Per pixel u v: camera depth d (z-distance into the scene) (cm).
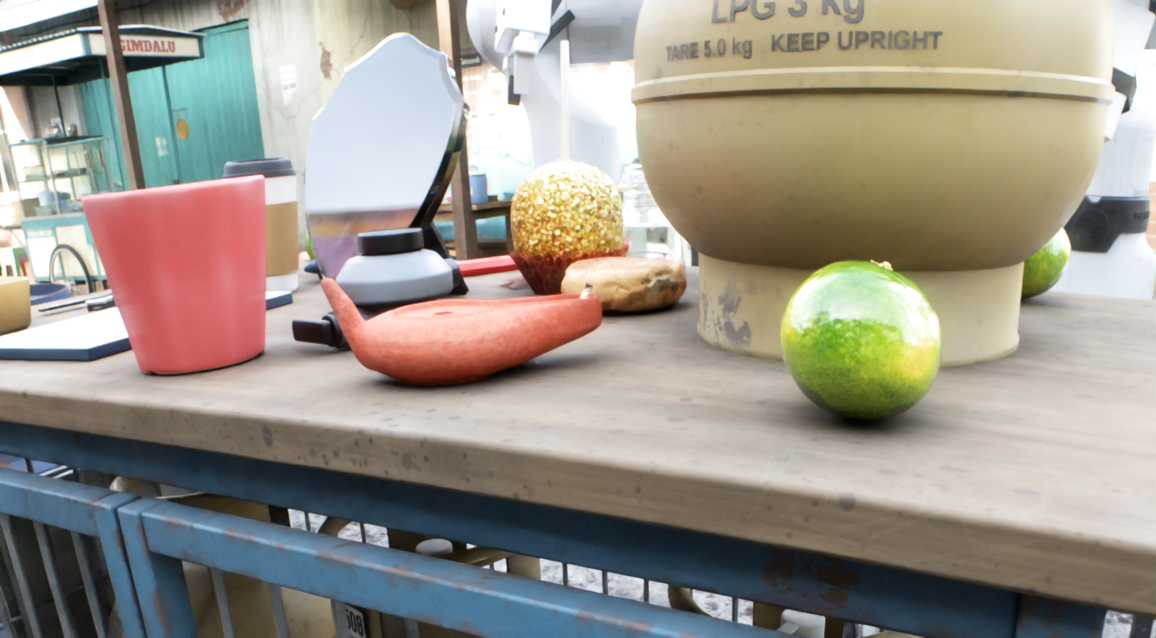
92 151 968.1
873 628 216.2
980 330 46.9
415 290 55.0
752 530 32.6
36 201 803.5
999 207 41.3
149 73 883.9
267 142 834.5
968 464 32.9
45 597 95.8
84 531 53.3
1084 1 38.7
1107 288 98.4
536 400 42.5
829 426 37.4
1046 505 29.2
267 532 45.8
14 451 58.6
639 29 46.4
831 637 73.0
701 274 52.8
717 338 51.5
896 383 34.6
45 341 62.3
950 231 41.9
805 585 34.2
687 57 42.1
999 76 37.7
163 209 47.3
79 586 98.8
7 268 1060.4
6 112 1006.1
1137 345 51.9
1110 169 93.8
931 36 37.1
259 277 53.4
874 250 43.1
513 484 37.0
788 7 38.2
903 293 34.1
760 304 48.0
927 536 29.6
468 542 41.5
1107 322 58.5
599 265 64.2
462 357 44.0
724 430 37.2
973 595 31.2
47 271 798.1
